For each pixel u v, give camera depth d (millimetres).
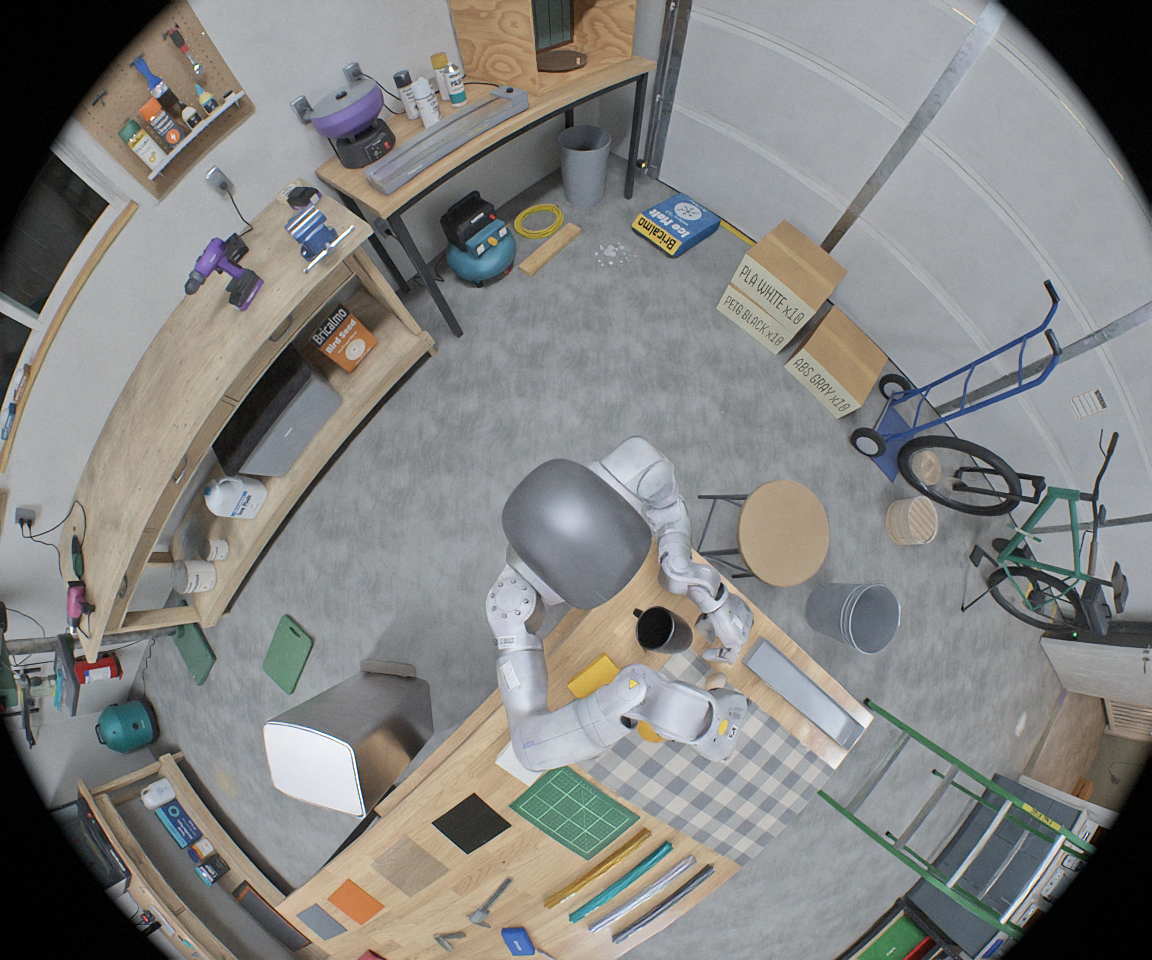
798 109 1053
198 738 1336
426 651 1500
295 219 697
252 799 1287
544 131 1670
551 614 1536
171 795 1013
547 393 1710
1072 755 1161
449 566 1570
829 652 1491
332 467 1648
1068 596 903
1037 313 838
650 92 1471
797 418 1695
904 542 1509
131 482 722
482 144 963
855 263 1498
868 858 1229
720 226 1917
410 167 876
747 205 1709
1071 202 426
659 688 318
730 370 1737
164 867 698
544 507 296
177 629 1373
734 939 1155
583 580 294
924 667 1454
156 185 503
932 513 1454
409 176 899
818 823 1310
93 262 452
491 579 1561
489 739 651
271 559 1561
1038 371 979
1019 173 546
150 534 811
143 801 818
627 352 1749
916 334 1495
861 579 1551
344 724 936
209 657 1406
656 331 1772
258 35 404
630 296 1809
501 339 1763
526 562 315
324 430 1454
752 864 1277
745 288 1560
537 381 1721
